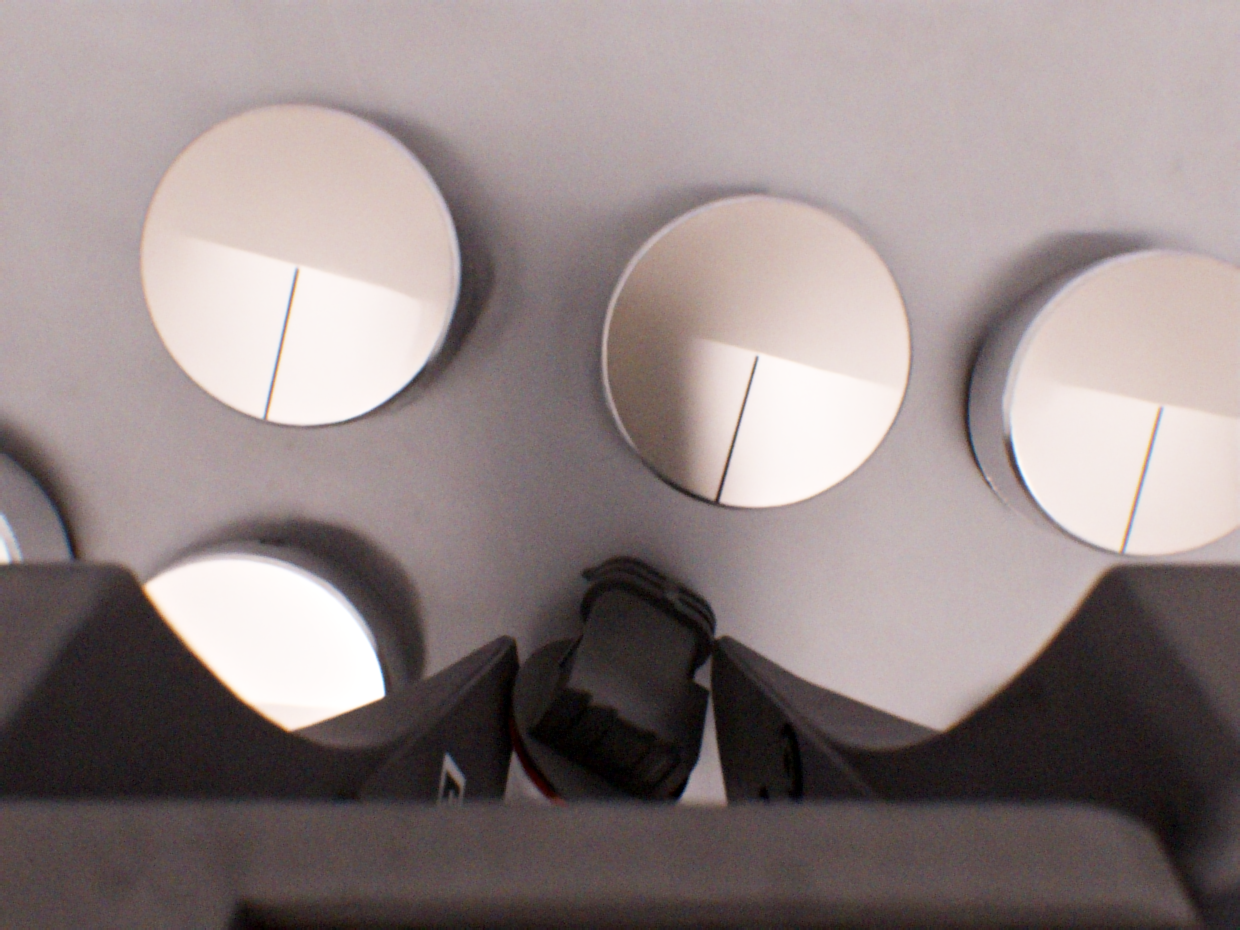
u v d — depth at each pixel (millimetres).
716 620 155
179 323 131
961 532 154
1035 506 137
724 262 131
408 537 152
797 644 156
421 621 154
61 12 141
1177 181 147
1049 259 148
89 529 151
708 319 132
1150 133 146
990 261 148
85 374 148
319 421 133
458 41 143
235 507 151
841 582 154
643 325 132
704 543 153
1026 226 147
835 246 131
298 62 143
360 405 133
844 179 146
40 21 141
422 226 130
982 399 143
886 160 146
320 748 60
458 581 153
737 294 132
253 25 142
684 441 134
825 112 145
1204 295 133
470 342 148
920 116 145
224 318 131
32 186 144
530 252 147
